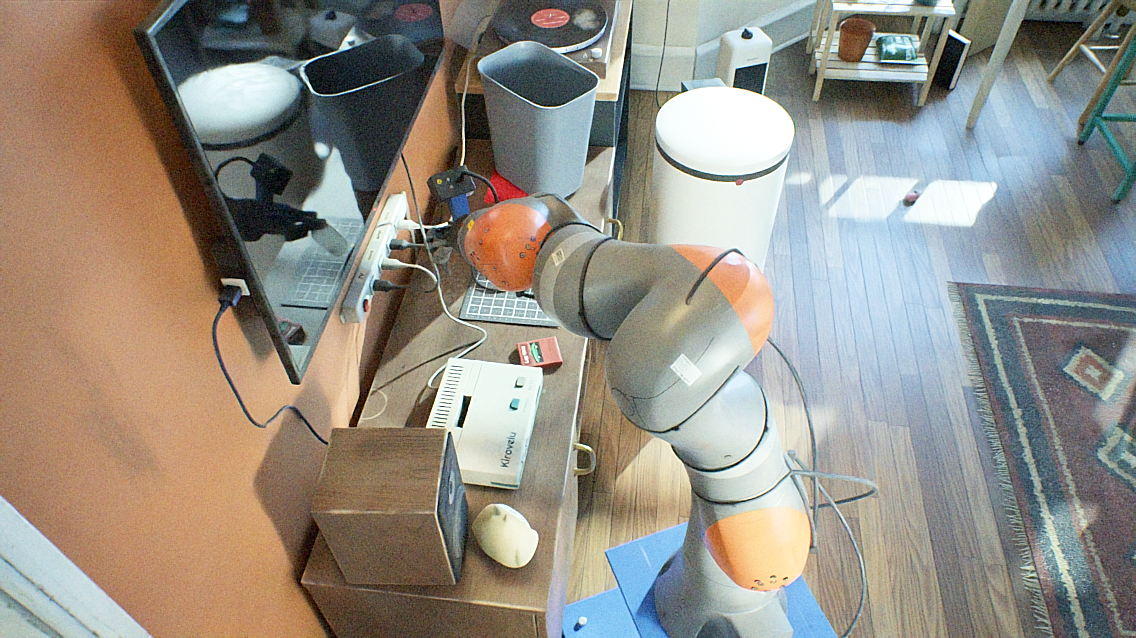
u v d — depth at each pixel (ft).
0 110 2.309
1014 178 9.690
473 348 5.569
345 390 5.170
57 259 2.577
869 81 11.176
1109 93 9.540
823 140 10.282
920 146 10.154
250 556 4.055
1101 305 8.256
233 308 3.693
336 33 4.009
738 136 6.514
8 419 2.429
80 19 2.592
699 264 2.966
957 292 8.441
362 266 5.197
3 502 2.352
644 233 9.167
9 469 2.449
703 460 3.294
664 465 7.116
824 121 10.560
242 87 3.162
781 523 3.549
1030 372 7.698
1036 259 8.753
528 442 4.974
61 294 2.607
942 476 6.984
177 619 3.438
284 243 3.629
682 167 6.510
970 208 9.340
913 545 6.562
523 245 3.735
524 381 5.130
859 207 9.392
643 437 7.317
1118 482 6.887
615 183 9.315
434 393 5.322
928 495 6.864
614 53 7.159
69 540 2.736
